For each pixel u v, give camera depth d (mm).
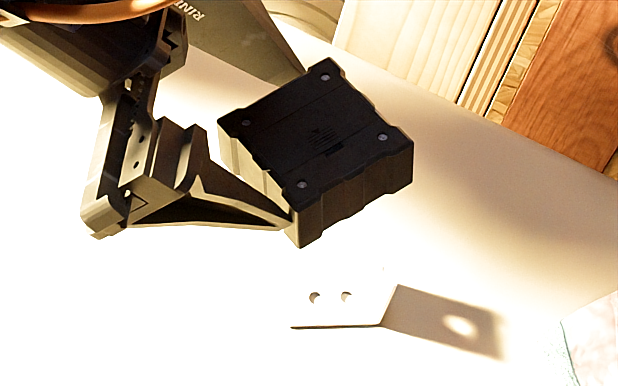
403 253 977
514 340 954
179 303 948
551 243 989
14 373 918
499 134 1026
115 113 674
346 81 744
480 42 1081
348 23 1130
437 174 1007
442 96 1140
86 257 958
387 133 724
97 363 925
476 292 968
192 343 936
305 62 1042
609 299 949
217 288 955
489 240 987
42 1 638
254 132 730
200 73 1031
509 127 1089
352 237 980
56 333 932
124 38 672
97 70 676
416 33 1103
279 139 727
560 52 1011
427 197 998
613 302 945
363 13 1114
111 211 644
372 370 937
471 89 1116
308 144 724
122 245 964
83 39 667
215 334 940
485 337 953
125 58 674
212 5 744
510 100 1070
